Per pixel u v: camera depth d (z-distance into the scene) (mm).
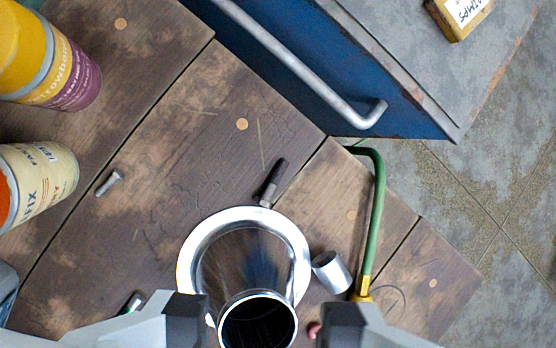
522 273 1753
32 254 364
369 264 444
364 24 390
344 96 573
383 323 88
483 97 445
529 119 1669
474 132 1577
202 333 97
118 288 391
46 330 372
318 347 102
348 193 453
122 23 368
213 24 688
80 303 381
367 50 399
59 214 369
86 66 300
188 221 406
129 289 395
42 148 296
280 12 464
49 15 347
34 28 189
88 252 380
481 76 437
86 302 383
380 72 429
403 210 475
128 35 372
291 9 438
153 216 396
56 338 376
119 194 384
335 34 422
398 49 403
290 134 427
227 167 412
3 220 205
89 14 359
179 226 404
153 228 397
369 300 443
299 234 438
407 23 403
